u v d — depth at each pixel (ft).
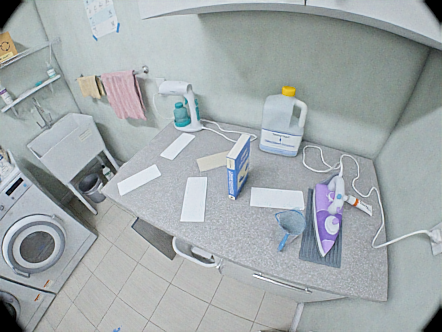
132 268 3.905
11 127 3.030
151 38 2.333
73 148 3.827
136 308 3.180
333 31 1.408
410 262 0.925
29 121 3.524
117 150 5.862
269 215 1.722
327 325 1.690
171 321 3.022
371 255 1.269
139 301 3.310
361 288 1.084
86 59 3.203
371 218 1.541
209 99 2.800
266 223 1.662
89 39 2.730
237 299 3.373
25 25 2.358
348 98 1.842
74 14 2.329
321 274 1.249
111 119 4.565
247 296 3.406
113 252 4.195
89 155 4.391
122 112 3.554
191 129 2.796
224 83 2.484
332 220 1.319
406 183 1.319
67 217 3.428
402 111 1.547
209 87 2.635
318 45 1.595
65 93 4.402
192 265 4.001
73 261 3.649
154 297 3.408
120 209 5.237
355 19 0.960
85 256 4.030
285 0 0.794
